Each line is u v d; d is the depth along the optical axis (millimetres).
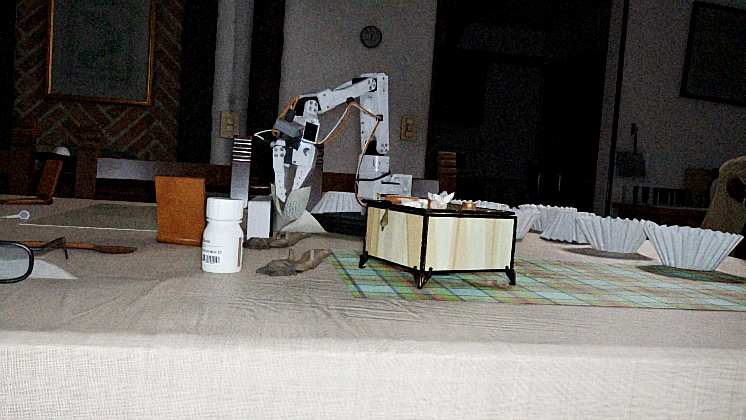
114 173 1641
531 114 7393
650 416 467
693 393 472
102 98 2885
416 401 437
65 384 398
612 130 3331
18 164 1584
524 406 450
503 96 7322
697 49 3373
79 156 1609
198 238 876
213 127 3006
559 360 450
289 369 420
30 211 1190
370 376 430
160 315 488
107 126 2916
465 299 631
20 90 2845
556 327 541
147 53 2909
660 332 549
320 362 423
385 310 561
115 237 913
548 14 6679
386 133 1159
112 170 1639
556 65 6037
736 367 475
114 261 714
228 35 2987
